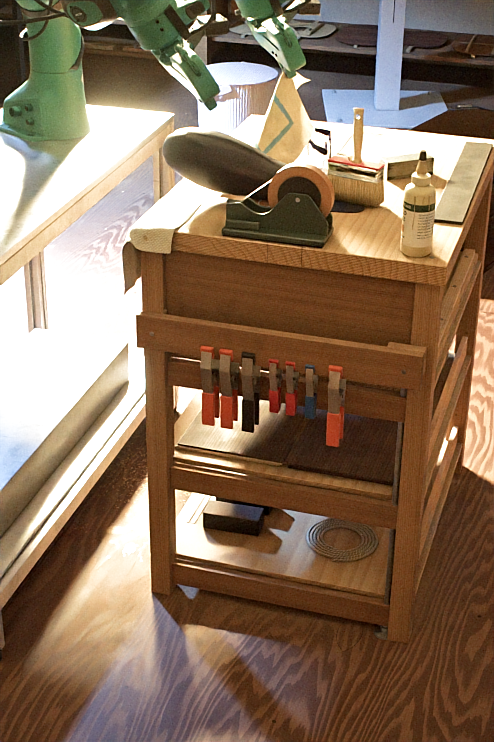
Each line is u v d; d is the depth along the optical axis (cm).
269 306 224.7
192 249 221.7
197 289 227.4
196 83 204.6
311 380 219.6
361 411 228.8
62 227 241.0
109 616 254.4
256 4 230.4
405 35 598.9
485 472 302.9
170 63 209.3
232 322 228.3
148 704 232.5
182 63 204.2
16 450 261.6
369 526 267.1
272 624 252.9
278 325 225.8
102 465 280.5
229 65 495.7
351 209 231.0
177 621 253.4
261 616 255.0
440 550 275.3
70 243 423.4
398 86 551.9
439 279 210.6
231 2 638.2
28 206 238.5
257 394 227.9
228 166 228.2
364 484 240.3
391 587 243.1
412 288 215.0
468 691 236.5
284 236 216.2
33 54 267.7
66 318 373.5
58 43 264.9
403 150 261.5
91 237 428.2
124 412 295.9
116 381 301.4
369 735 226.2
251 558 257.8
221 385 225.6
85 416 285.7
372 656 244.8
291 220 217.2
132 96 575.4
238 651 245.7
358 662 243.3
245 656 244.4
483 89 593.0
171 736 225.5
